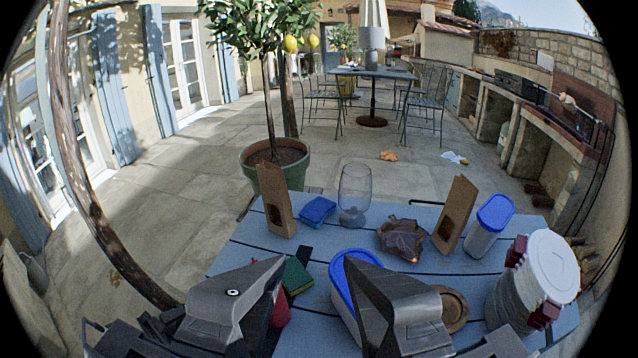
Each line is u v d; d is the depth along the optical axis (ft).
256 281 0.270
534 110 3.537
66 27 0.537
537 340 0.514
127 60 6.356
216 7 2.081
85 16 3.136
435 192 4.906
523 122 4.283
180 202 5.098
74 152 1.046
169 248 3.775
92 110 5.599
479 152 6.637
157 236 4.039
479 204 4.322
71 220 4.168
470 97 8.433
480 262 1.360
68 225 3.938
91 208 1.260
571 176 2.107
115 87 5.867
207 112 12.960
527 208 3.819
